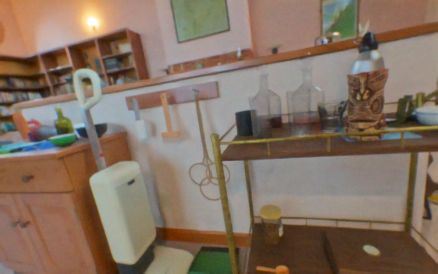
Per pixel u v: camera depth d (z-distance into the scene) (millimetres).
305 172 929
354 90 457
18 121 1064
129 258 846
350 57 763
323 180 917
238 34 3312
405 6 3117
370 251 669
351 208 917
